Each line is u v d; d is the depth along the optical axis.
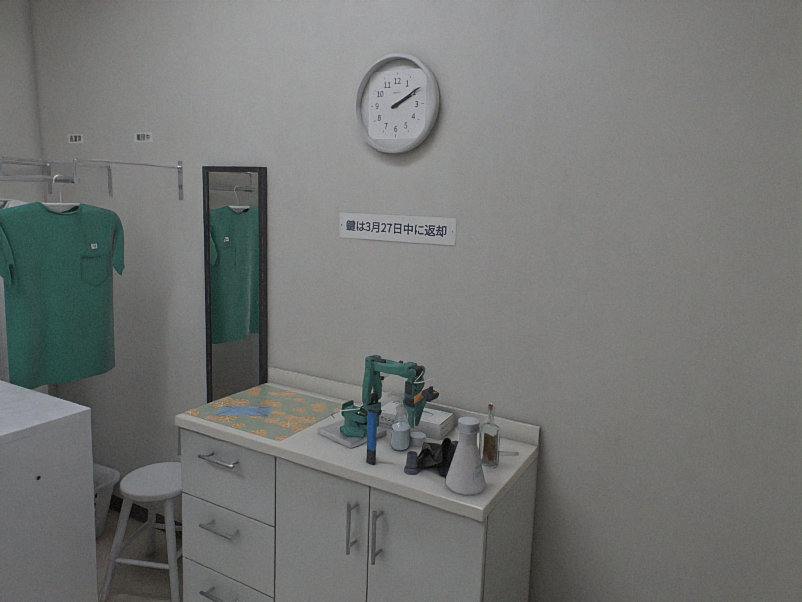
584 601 1.829
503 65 1.751
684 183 1.553
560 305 1.752
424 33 1.863
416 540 1.569
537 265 1.772
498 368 1.875
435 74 1.861
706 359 1.578
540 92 1.707
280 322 2.308
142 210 2.628
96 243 2.267
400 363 1.727
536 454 1.813
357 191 2.058
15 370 2.092
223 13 2.258
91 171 2.769
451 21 1.814
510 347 1.846
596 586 1.804
